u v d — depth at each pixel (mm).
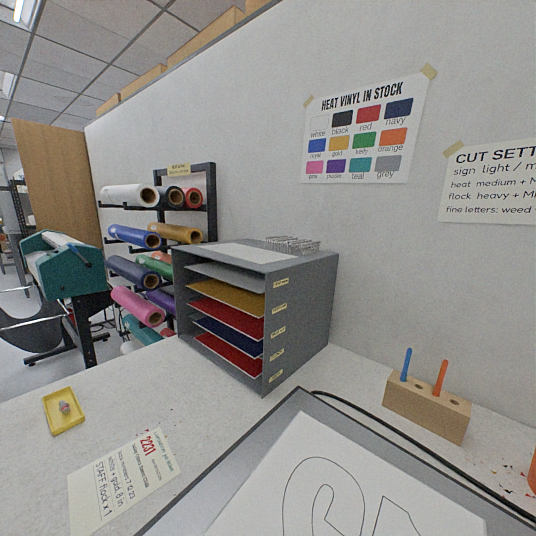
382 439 408
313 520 298
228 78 855
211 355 674
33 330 1633
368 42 558
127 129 1450
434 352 592
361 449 388
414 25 499
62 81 3026
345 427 428
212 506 310
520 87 422
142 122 1316
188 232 992
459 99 476
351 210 658
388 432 472
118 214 1821
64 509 337
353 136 617
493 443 457
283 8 675
